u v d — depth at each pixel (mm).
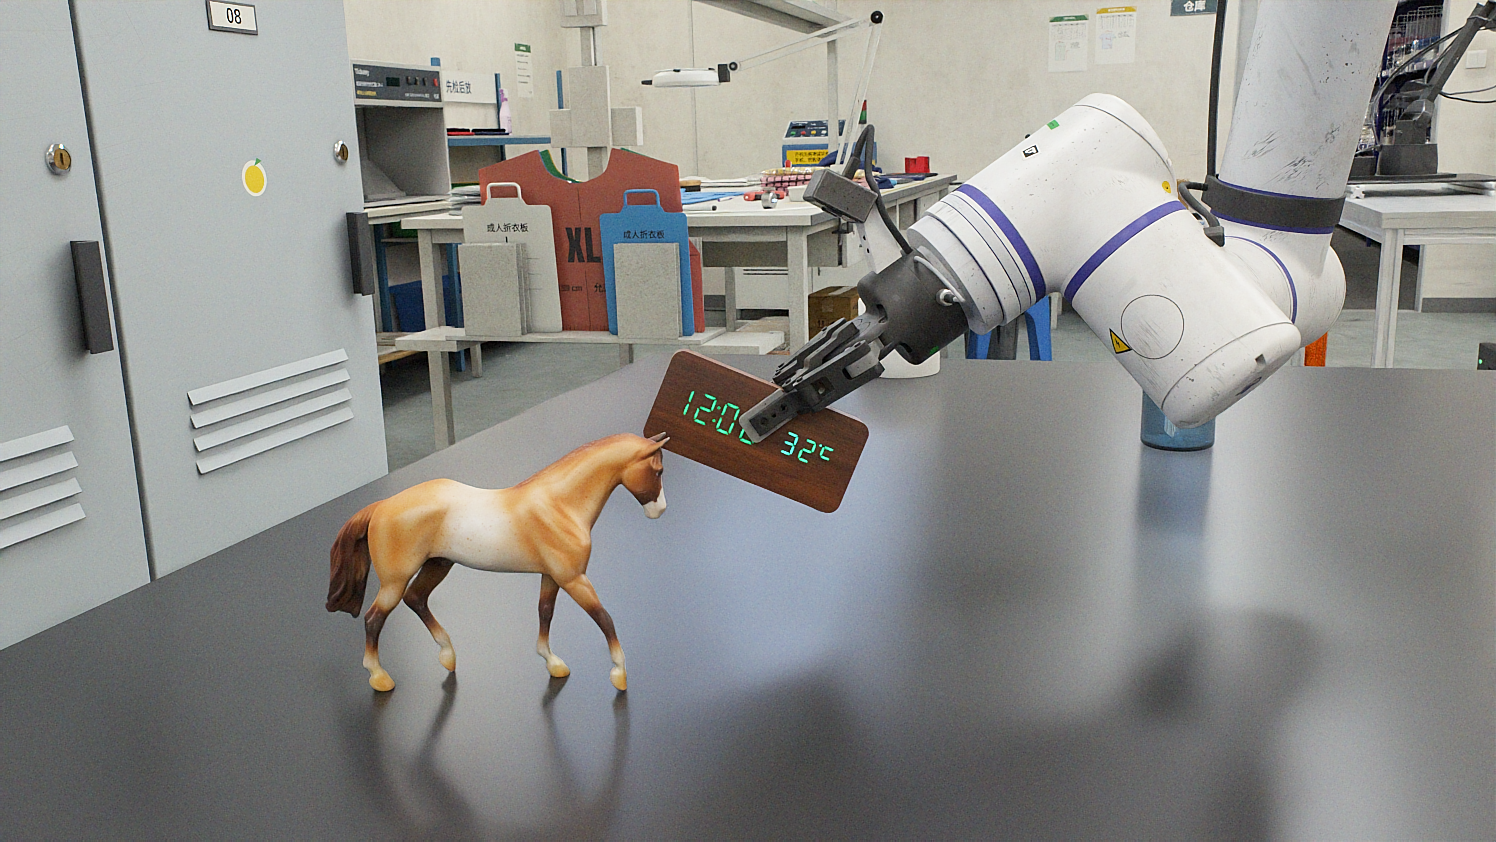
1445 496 1116
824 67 7506
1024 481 1201
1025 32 7154
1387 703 725
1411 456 1251
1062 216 864
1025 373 1737
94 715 759
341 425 1416
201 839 618
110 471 1095
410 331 6104
